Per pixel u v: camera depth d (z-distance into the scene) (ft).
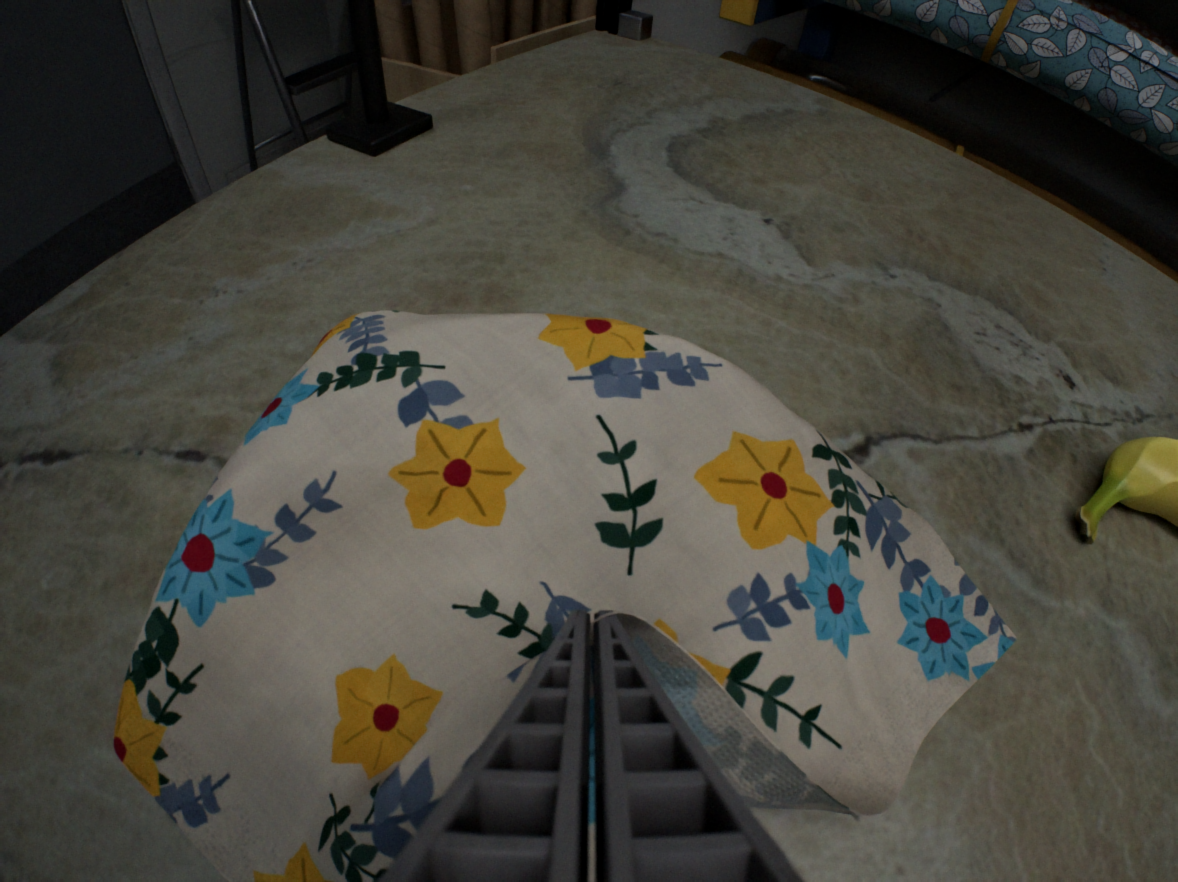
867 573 0.651
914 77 2.679
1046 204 1.468
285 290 0.944
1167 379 1.033
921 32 1.597
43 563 0.609
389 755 0.533
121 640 0.572
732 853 0.170
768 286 1.035
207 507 0.576
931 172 1.451
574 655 0.373
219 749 0.515
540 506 0.676
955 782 0.554
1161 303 1.237
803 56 2.413
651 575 0.598
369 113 1.237
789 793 0.418
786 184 1.281
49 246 3.733
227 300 0.923
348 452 0.621
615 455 0.664
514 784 0.215
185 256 0.995
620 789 0.211
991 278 1.154
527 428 0.680
